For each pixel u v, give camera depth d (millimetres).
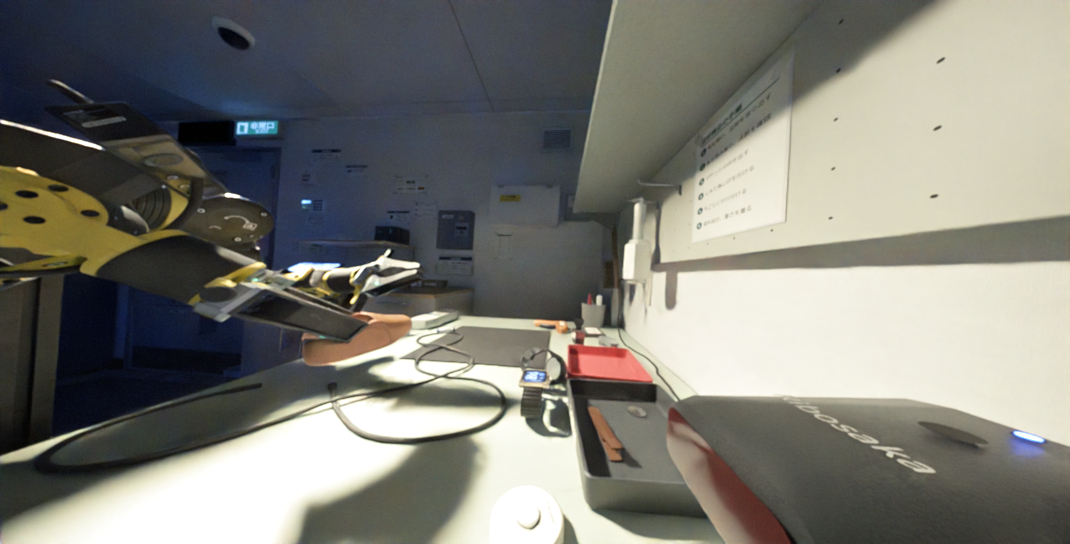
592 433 269
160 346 1709
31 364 259
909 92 147
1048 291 118
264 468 211
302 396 329
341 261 1584
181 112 1604
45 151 245
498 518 164
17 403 254
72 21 1012
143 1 924
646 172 545
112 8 954
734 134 297
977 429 67
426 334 651
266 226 425
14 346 247
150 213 313
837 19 190
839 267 206
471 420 289
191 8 944
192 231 355
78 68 1262
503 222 1396
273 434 253
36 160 241
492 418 287
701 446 71
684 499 178
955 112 129
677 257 426
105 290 1693
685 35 236
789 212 220
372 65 1179
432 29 992
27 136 237
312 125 1619
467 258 1497
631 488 179
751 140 269
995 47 118
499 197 1401
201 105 1525
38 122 1784
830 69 193
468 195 1508
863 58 171
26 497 178
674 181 456
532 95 1339
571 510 183
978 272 138
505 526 159
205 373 1670
